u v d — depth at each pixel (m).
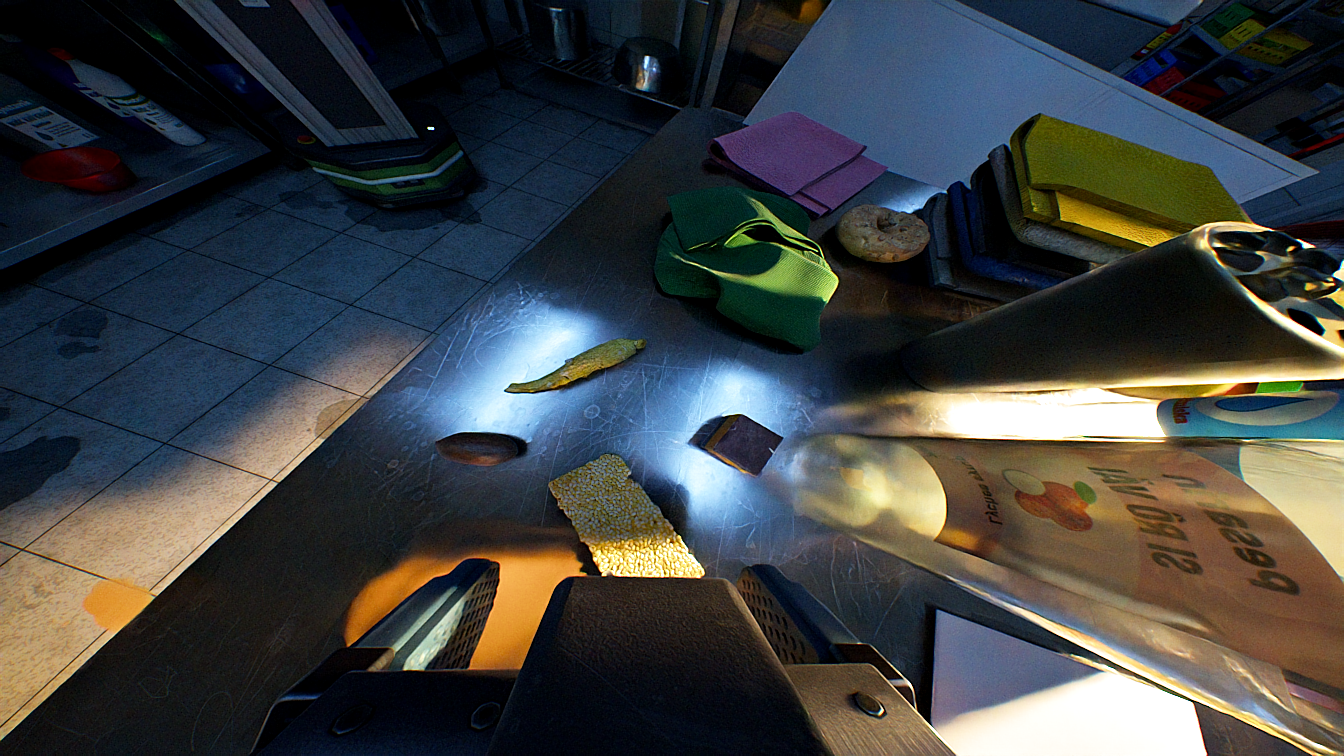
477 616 0.087
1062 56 0.629
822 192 0.325
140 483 0.716
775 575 0.098
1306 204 1.261
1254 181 0.547
